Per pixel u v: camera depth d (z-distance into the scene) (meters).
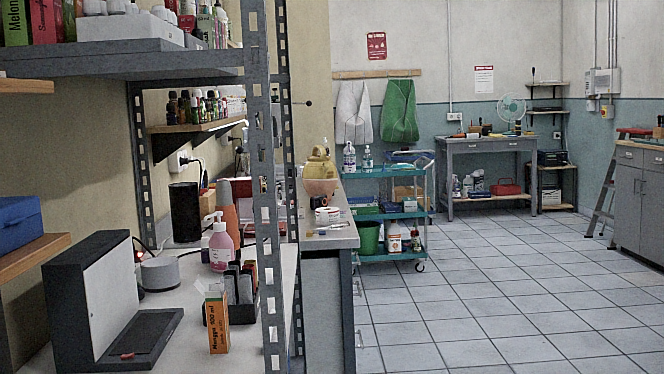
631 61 4.727
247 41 0.845
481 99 6.118
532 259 4.353
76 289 0.938
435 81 6.069
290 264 1.568
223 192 1.565
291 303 1.275
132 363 0.961
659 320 3.083
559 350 2.804
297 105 3.794
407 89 6.039
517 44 6.044
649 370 2.541
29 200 0.754
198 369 0.965
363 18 5.938
